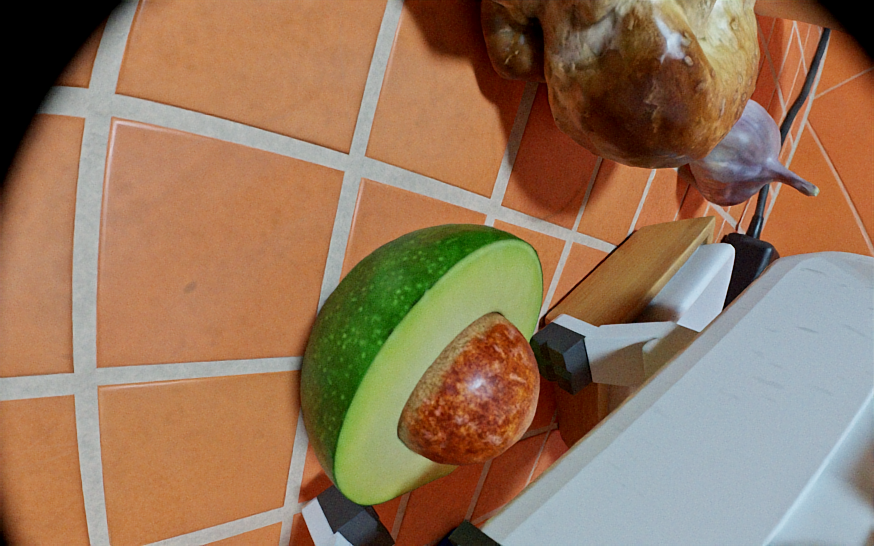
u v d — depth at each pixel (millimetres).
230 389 103
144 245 77
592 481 81
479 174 129
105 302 76
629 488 77
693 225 192
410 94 102
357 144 99
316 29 80
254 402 109
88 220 69
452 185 124
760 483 70
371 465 92
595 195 178
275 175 89
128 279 77
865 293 91
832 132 368
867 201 355
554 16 89
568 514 77
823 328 88
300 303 106
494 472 226
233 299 94
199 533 114
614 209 194
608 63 91
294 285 103
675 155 109
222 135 79
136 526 99
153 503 100
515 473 246
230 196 84
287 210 94
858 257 97
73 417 79
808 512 65
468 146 121
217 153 79
